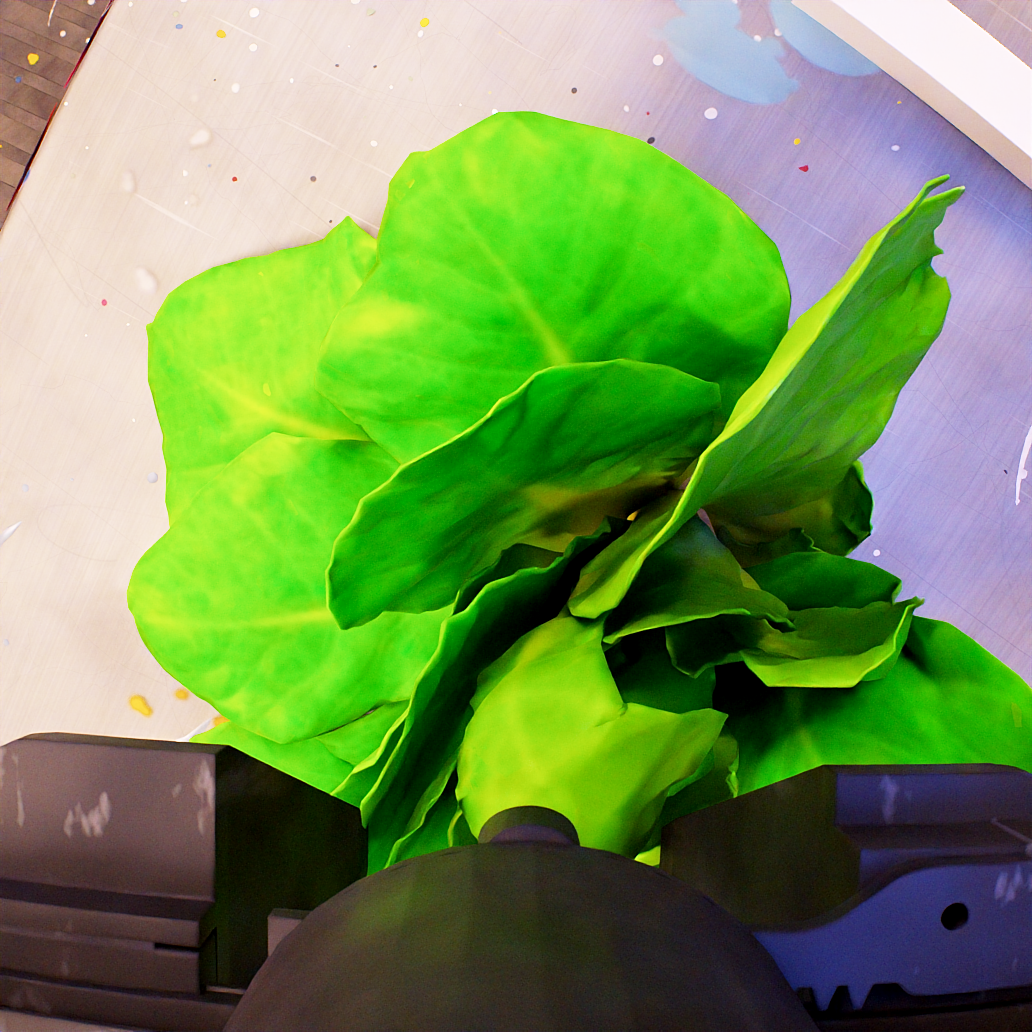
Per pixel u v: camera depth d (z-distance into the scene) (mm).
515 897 82
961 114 265
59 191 291
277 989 78
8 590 325
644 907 84
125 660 330
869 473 307
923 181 284
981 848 111
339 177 289
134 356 304
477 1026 59
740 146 284
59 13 1075
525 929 75
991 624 318
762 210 288
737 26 275
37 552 321
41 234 295
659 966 71
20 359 305
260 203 291
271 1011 72
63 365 305
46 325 302
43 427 310
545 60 279
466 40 278
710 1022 63
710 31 275
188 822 121
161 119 286
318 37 279
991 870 108
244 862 132
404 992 66
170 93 283
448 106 283
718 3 273
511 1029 58
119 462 313
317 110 284
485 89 282
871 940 108
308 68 281
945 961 108
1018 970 108
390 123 285
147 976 113
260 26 278
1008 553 312
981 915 108
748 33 275
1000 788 122
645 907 85
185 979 113
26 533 319
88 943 113
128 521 317
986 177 283
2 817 121
